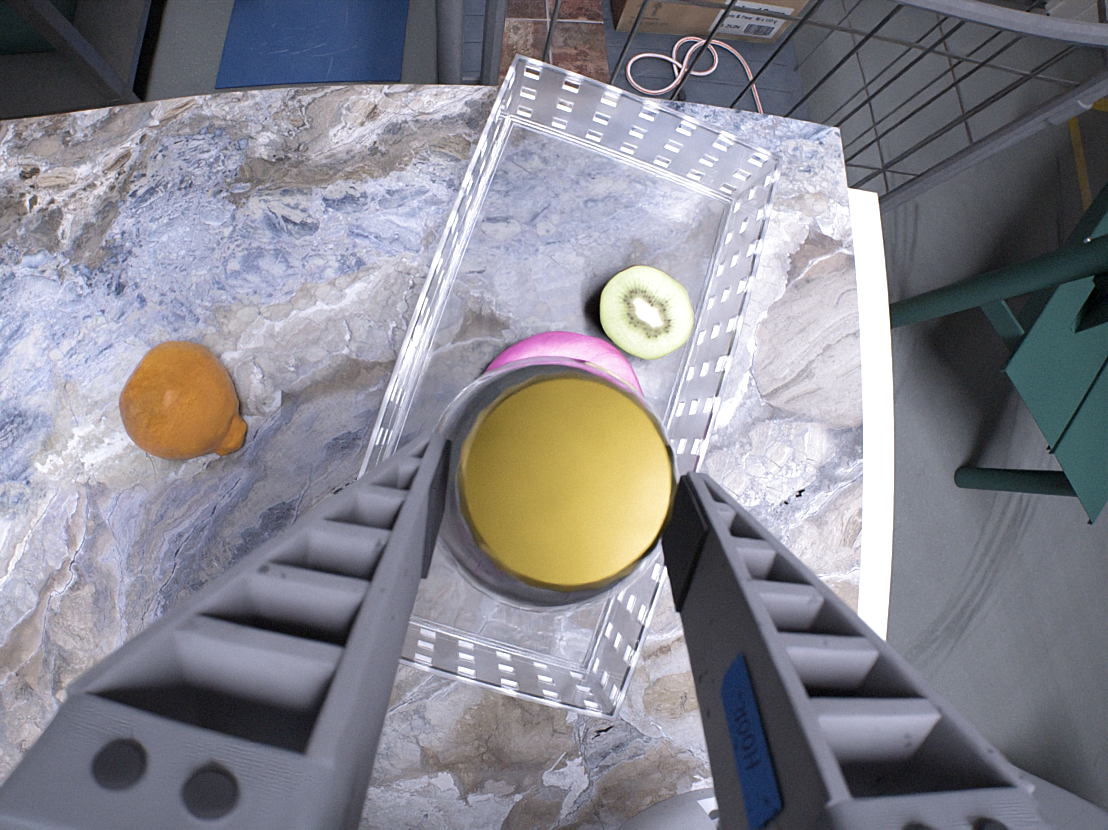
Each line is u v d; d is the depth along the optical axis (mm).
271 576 67
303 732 61
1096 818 1012
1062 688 1375
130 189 380
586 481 88
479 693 398
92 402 374
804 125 437
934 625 1323
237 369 387
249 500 385
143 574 375
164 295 382
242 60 1175
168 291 382
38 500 367
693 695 414
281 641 58
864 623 75
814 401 429
